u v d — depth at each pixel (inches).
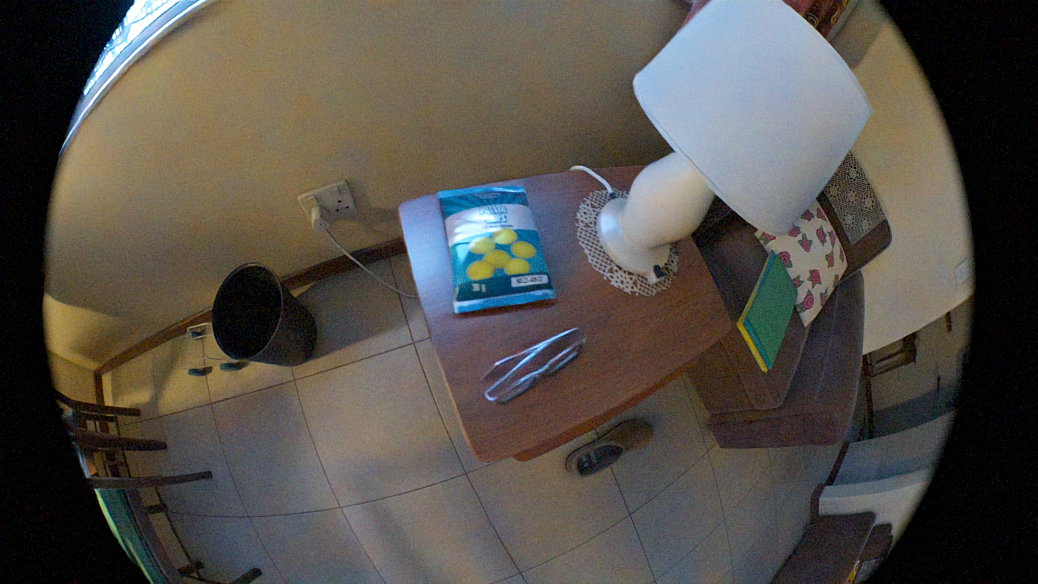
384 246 33.47
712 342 16.53
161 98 5.61
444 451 29.08
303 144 16.72
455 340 13.75
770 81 4.59
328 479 24.74
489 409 12.87
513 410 13.04
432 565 22.99
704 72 6.20
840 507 20.96
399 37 13.01
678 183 11.76
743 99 5.58
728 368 27.44
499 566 24.27
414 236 15.27
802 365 22.87
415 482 27.04
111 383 13.96
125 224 8.63
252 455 22.83
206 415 22.32
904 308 15.31
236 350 20.76
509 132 25.34
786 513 30.08
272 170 16.92
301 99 13.48
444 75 17.19
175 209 12.64
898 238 15.59
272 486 22.11
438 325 13.85
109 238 7.41
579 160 33.62
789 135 5.13
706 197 11.56
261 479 21.96
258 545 17.32
